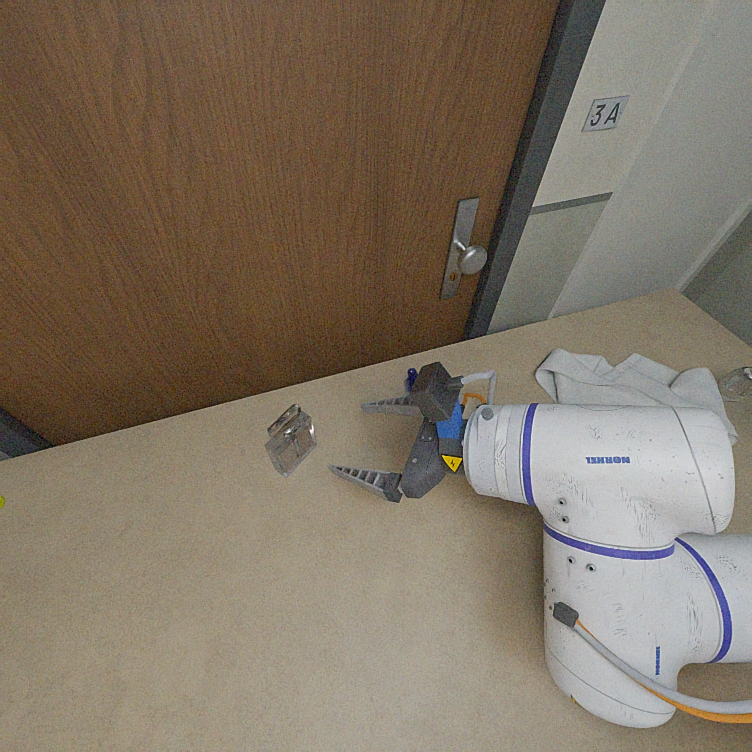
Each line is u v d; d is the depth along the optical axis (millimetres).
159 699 437
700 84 630
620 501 293
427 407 353
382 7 421
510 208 668
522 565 531
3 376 600
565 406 346
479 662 463
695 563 311
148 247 528
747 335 1140
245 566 525
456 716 432
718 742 422
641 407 317
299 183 533
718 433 272
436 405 345
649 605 288
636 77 576
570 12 469
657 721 286
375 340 850
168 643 470
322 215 581
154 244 527
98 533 549
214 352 713
